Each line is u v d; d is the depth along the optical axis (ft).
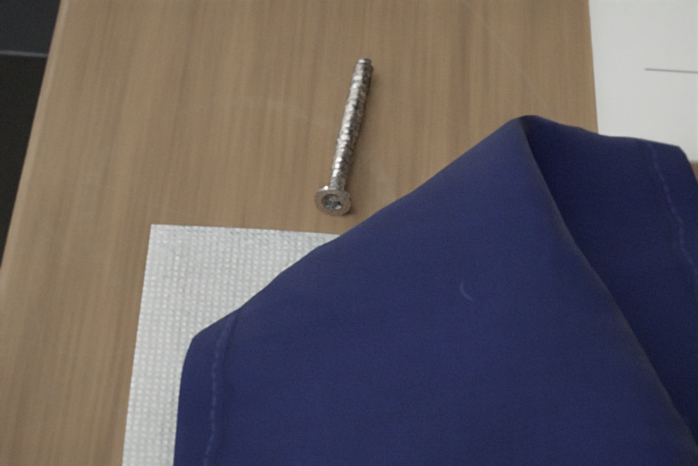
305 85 1.517
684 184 1.445
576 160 1.435
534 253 1.301
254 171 1.453
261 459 1.256
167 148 1.463
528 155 1.358
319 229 1.418
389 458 1.240
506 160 1.351
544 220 1.317
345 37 1.556
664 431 1.238
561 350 1.268
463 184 1.350
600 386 1.254
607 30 1.575
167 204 1.426
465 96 1.519
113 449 1.278
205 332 1.330
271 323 1.312
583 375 1.258
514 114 1.509
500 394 1.258
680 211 1.432
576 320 1.281
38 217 1.410
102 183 1.436
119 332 1.344
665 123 1.507
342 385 1.278
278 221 1.421
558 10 1.593
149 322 1.345
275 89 1.512
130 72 1.516
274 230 1.408
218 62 1.529
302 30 1.559
